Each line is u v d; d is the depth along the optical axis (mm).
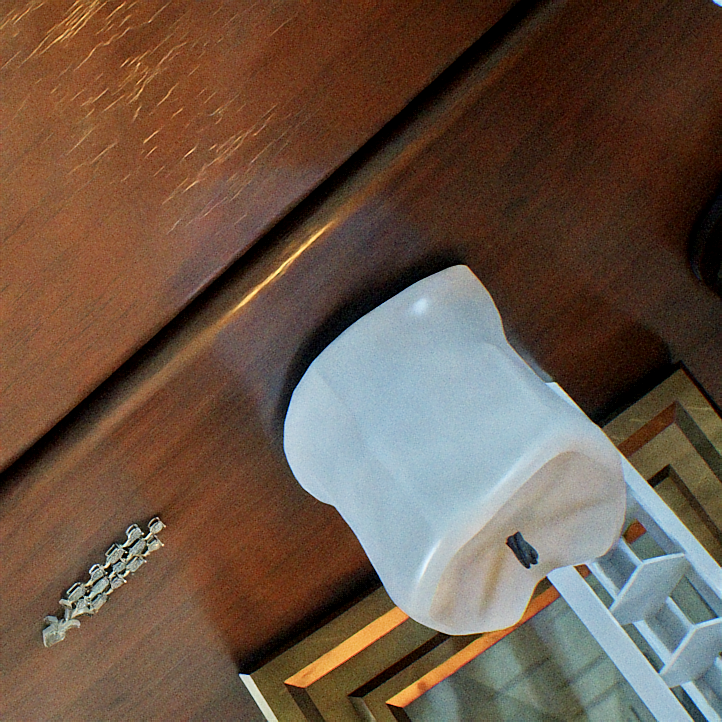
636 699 390
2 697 403
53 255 298
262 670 431
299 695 426
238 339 337
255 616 423
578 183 345
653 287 389
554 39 307
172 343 335
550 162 335
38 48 262
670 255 382
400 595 319
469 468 302
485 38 309
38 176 283
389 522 320
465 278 341
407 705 419
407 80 300
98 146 283
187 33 272
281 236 326
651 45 320
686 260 387
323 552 413
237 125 292
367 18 284
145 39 269
